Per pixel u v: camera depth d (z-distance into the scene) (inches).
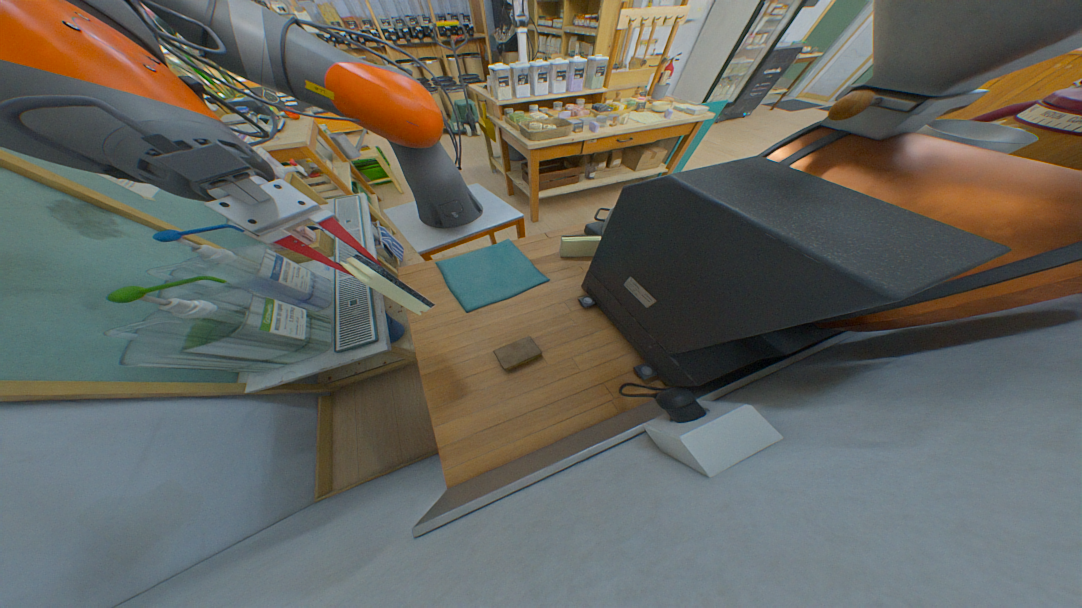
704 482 7.06
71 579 17.64
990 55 7.25
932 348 10.08
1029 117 25.57
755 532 4.92
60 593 17.09
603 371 19.23
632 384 18.29
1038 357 6.99
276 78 15.64
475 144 125.31
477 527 9.51
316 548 14.40
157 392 24.78
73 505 19.01
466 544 8.58
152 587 20.46
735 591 4.01
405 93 17.67
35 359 20.06
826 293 6.81
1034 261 7.35
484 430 16.79
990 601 2.91
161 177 8.01
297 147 51.53
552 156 60.59
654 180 10.24
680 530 5.67
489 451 16.05
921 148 9.48
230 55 14.15
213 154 6.86
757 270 8.19
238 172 7.37
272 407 36.20
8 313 19.95
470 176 103.21
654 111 66.62
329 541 14.79
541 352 19.10
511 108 64.10
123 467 21.92
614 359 19.84
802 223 7.42
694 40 111.19
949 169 8.80
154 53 10.33
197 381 28.97
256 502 29.22
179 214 36.55
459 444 16.29
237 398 32.64
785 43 113.24
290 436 36.55
